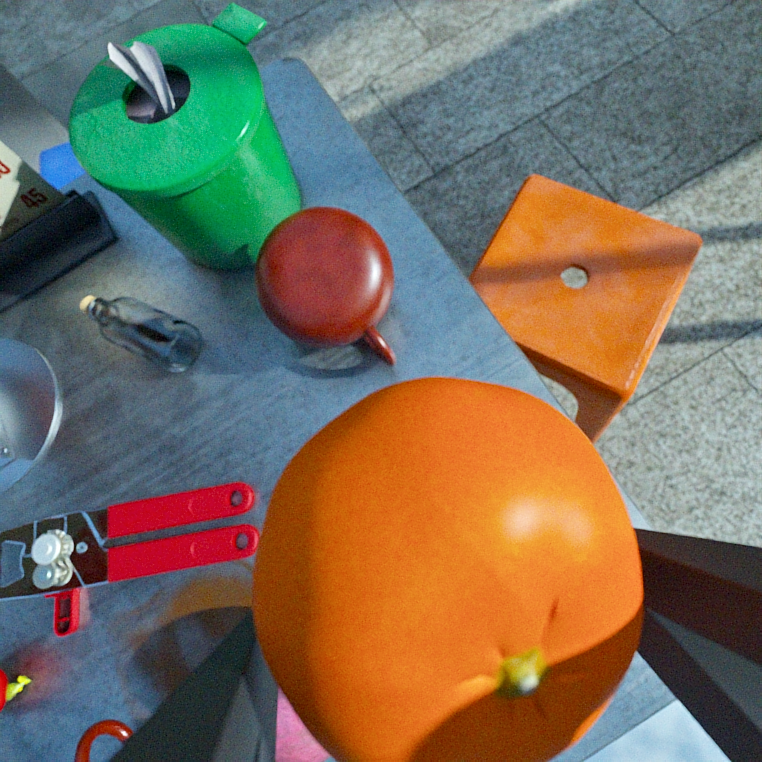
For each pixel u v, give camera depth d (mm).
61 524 345
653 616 69
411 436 51
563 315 582
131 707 319
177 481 358
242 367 377
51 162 763
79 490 367
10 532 349
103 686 325
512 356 350
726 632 58
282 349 376
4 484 374
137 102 333
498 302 598
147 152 295
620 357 558
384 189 404
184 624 329
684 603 63
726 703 60
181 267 410
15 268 423
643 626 71
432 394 56
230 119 295
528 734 52
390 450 51
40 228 406
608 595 50
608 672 53
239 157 306
